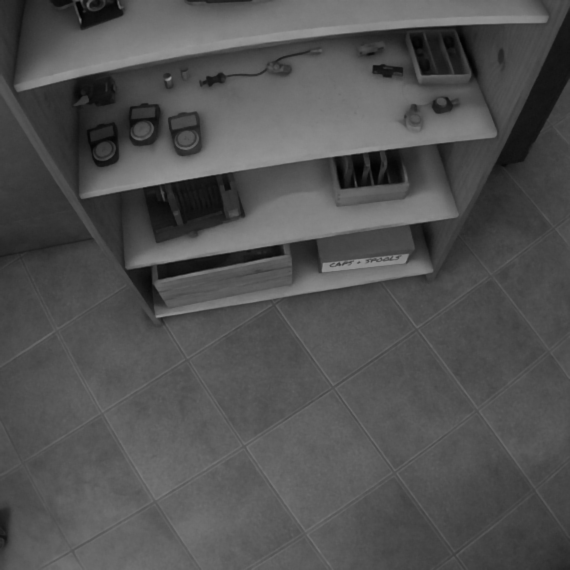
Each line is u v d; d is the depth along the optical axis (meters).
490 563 1.593
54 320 1.872
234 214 1.464
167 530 1.645
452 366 1.808
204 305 1.782
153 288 1.803
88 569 1.597
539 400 1.764
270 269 1.663
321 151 1.146
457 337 1.840
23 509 1.657
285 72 1.215
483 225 1.972
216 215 1.480
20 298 1.900
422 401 1.773
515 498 1.660
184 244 1.476
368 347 1.834
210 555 1.620
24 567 1.591
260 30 0.825
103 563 1.605
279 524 1.652
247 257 1.709
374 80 1.206
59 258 1.948
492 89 1.144
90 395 1.789
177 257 1.464
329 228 1.486
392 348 1.833
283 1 0.847
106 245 1.310
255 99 1.191
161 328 1.861
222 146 1.152
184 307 1.781
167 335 1.853
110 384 1.800
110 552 1.618
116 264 1.407
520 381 1.786
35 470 1.702
